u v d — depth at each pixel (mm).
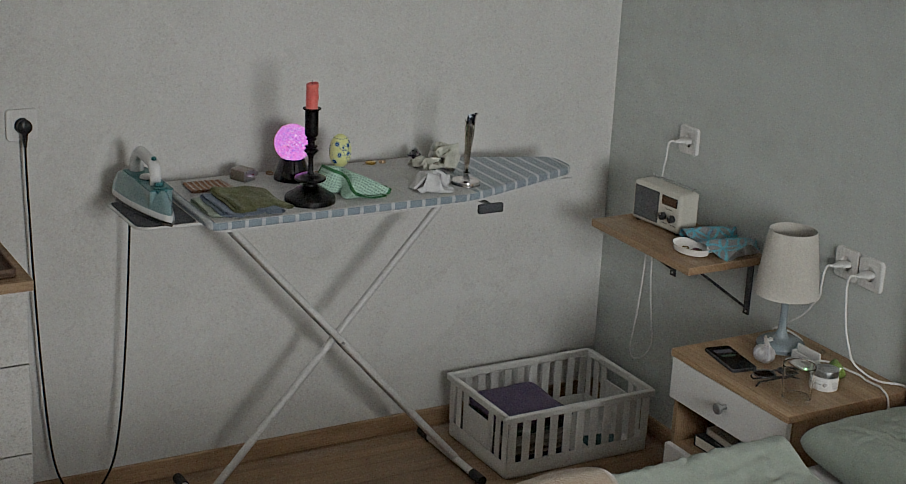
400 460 4692
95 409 4353
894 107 3910
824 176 4153
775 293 4069
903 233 3930
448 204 4240
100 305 4272
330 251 4581
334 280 4616
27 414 3785
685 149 4633
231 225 3922
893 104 3912
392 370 4810
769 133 4322
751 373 4003
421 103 4591
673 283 4772
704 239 4434
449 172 4431
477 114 4273
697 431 4244
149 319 4356
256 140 4362
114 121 4142
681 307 4751
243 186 4090
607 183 5015
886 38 3908
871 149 3994
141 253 4288
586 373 5084
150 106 4180
